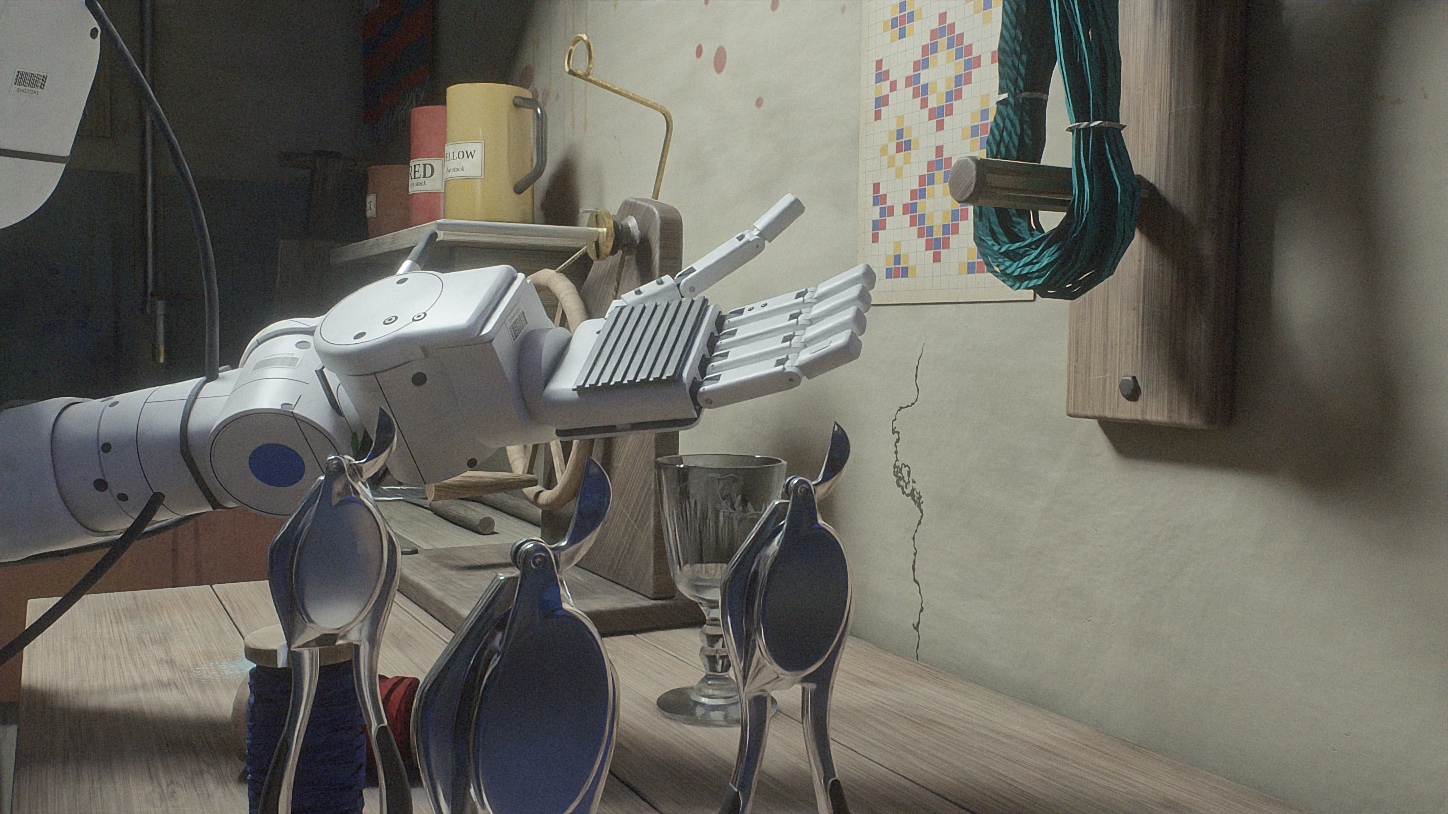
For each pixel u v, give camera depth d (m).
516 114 1.309
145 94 0.708
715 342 0.630
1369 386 0.567
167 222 2.194
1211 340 0.618
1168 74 0.636
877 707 0.739
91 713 0.707
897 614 0.887
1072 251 0.599
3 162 0.703
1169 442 0.669
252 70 2.254
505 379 0.627
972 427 0.811
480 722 0.253
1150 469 0.681
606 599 0.929
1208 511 0.647
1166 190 0.638
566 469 1.009
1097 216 0.588
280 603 0.436
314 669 0.441
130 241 2.167
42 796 0.580
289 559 0.435
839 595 0.389
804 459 0.993
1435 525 0.541
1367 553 0.569
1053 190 0.615
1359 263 0.570
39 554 0.759
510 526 1.415
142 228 2.181
